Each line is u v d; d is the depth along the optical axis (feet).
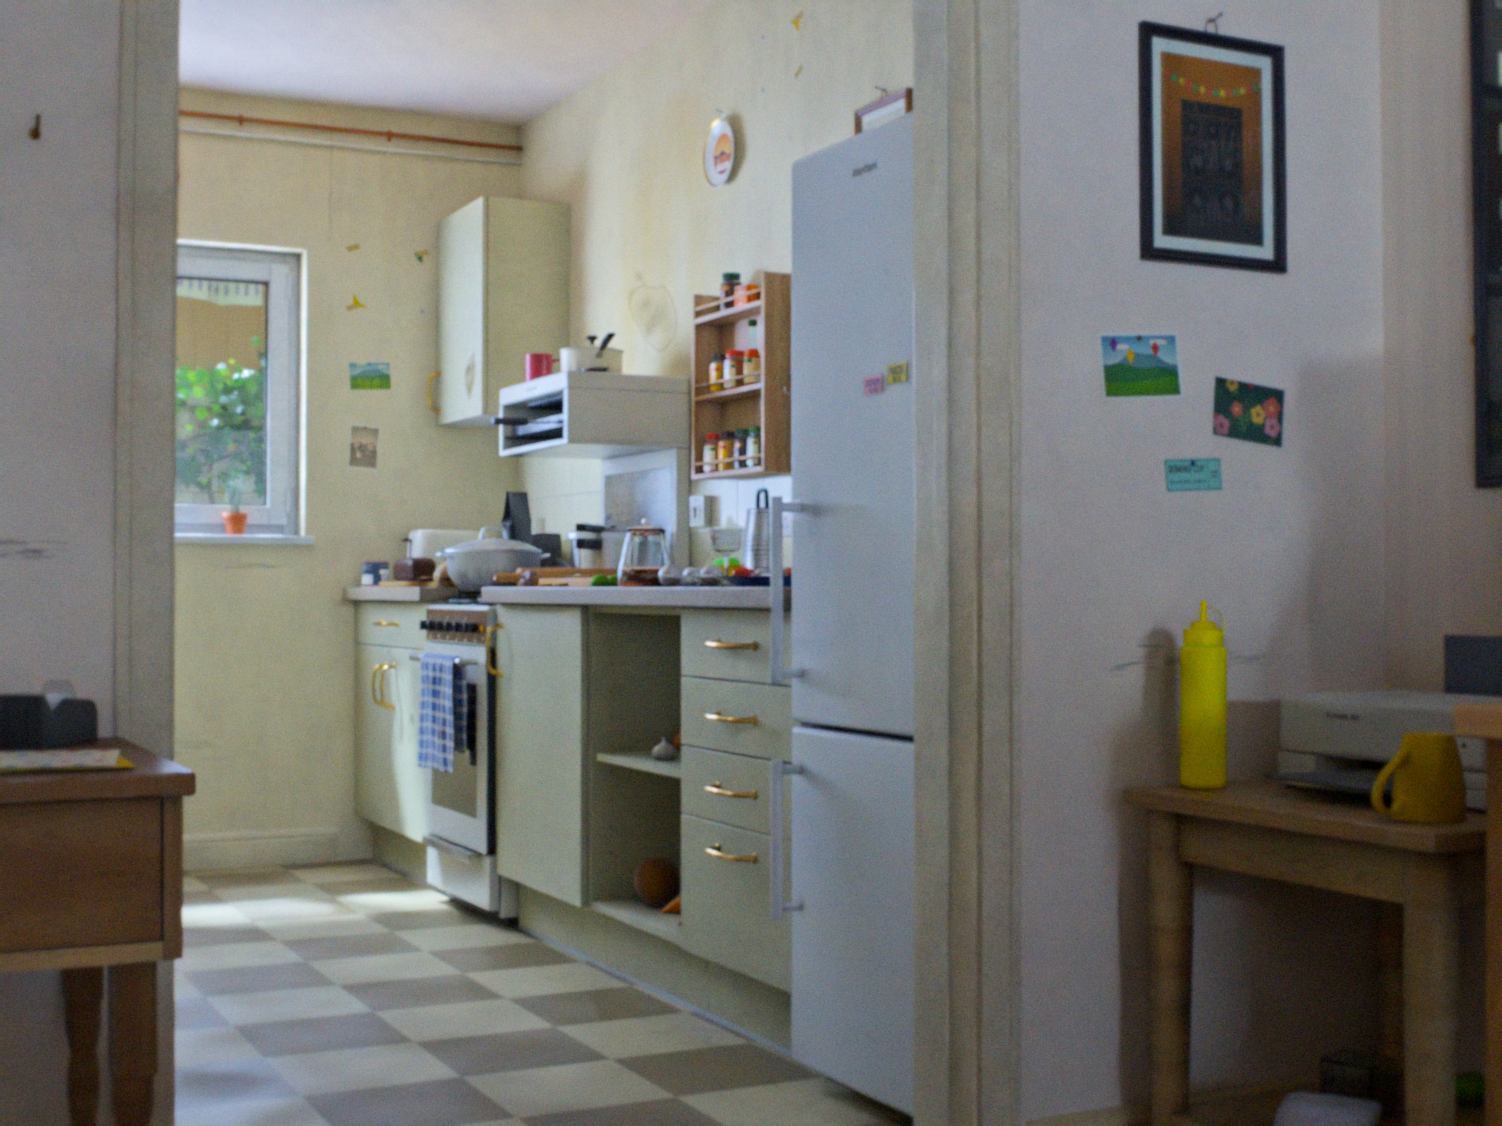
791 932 11.434
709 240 16.952
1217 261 9.334
